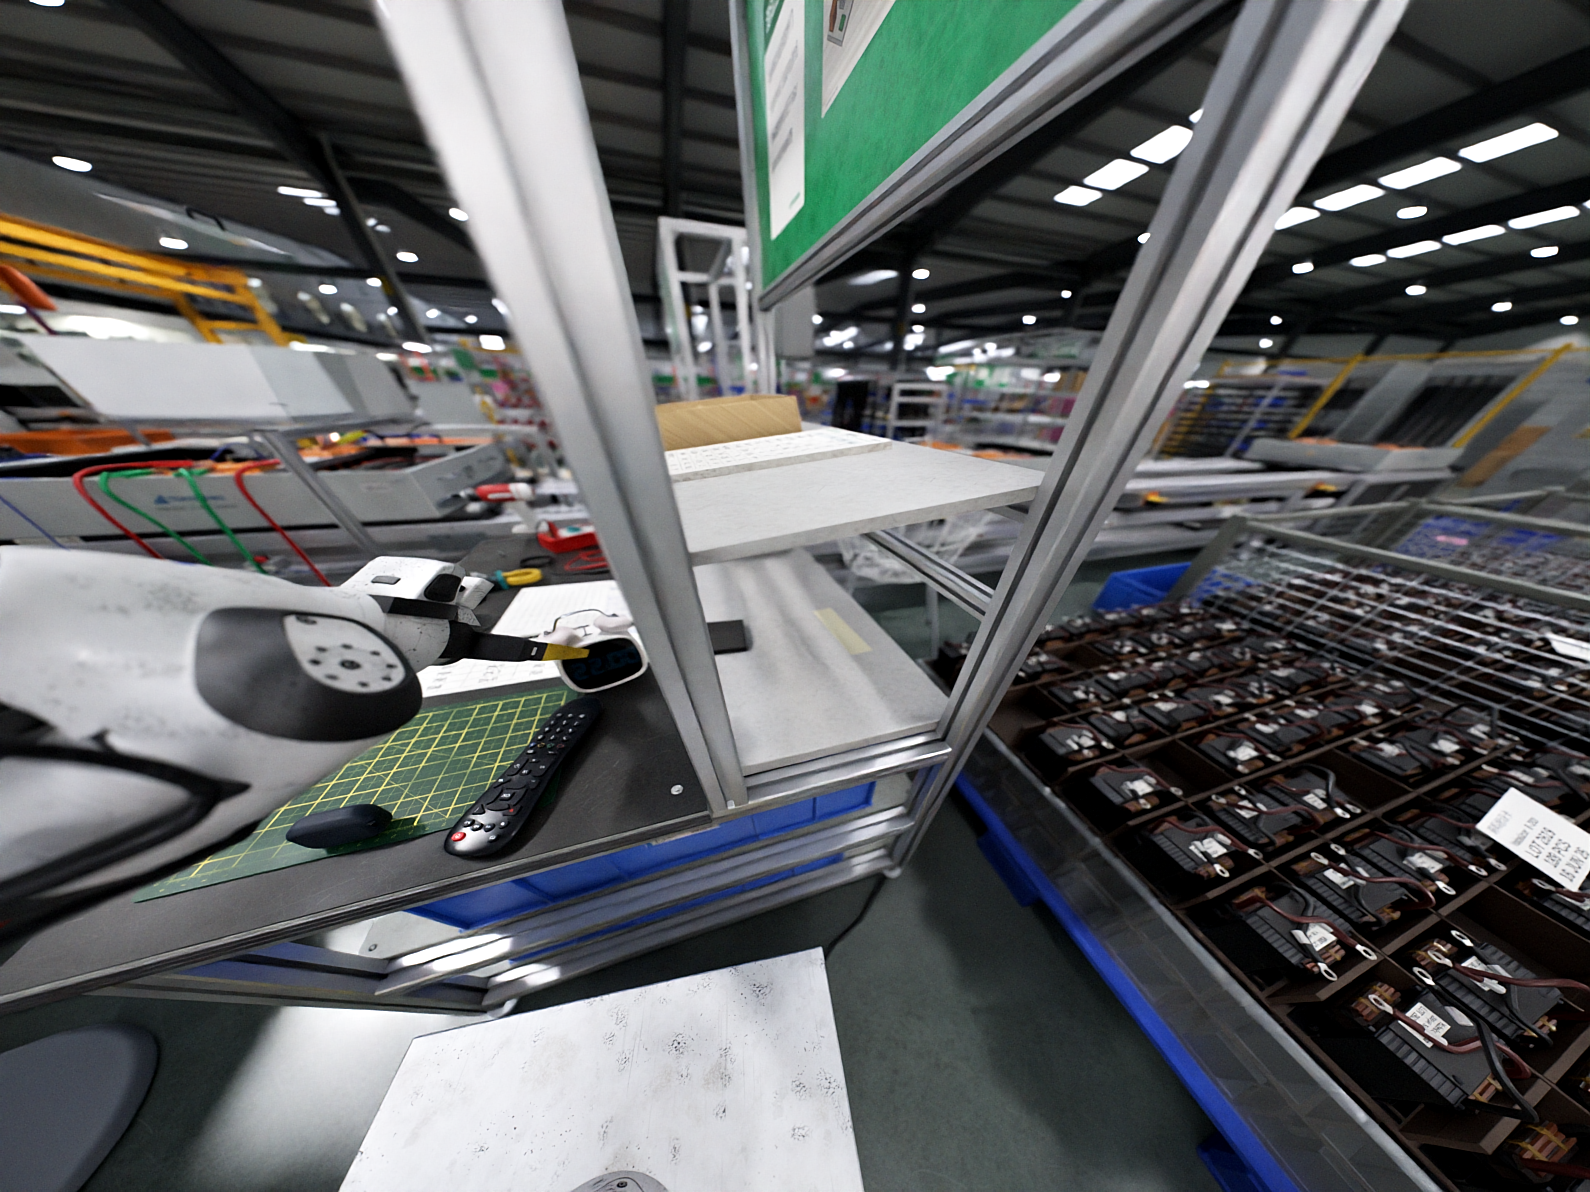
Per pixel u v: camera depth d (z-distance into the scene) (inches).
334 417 44.52
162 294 254.14
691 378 82.26
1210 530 105.21
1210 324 8.47
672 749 18.79
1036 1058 26.82
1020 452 93.17
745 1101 13.47
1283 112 6.32
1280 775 28.23
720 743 13.56
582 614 29.36
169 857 7.60
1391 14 5.91
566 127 4.41
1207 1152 23.20
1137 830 27.00
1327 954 19.03
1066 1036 27.78
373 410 147.12
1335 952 19.14
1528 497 70.68
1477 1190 14.39
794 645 26.82
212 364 121.17
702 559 10.22
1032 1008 29.02
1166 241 7.91
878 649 26.65
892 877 36.69
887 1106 24.85
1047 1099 25.26
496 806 15.19
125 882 6.65
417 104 4.08
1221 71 6.74
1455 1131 14.91
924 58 13.18
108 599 6.91
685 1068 14.10
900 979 30.28
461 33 4.06
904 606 84.27
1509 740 36.44
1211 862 21.84
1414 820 24.66
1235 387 159.16
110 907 12.66
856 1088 25.46
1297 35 5.96
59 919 5.95
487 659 14.27
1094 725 31.45
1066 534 11.67
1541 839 22.72
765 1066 14.19
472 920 20.81
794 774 18.80
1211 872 22.22
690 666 11.19
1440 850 21.68
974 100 11.35
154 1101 24.31
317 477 39.08
